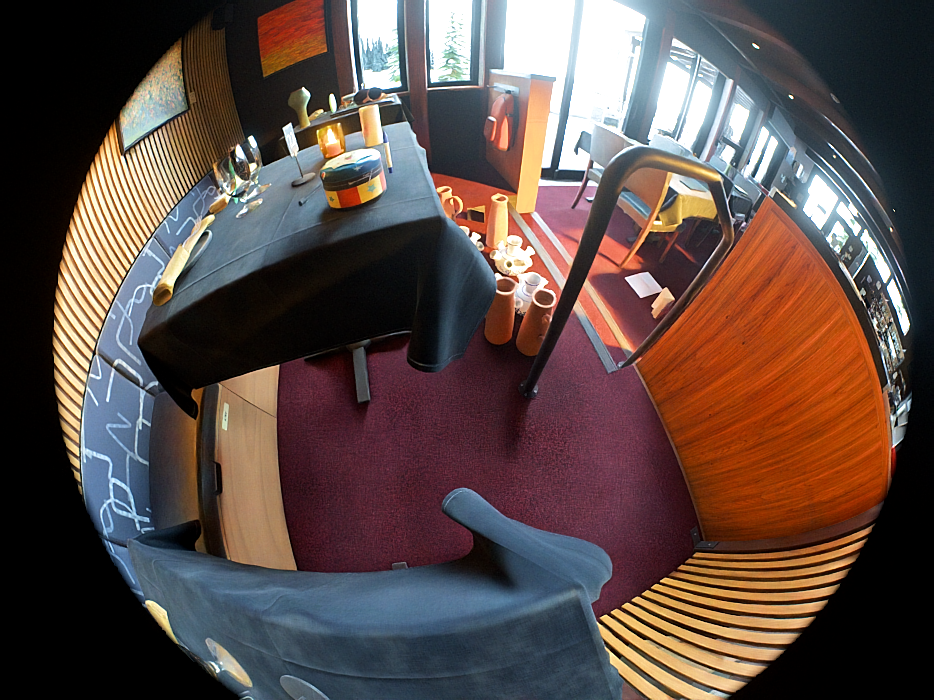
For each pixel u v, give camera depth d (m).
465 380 1.027
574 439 0.912
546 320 0.896
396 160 0.467
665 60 1.211
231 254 0.317
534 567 0.166
